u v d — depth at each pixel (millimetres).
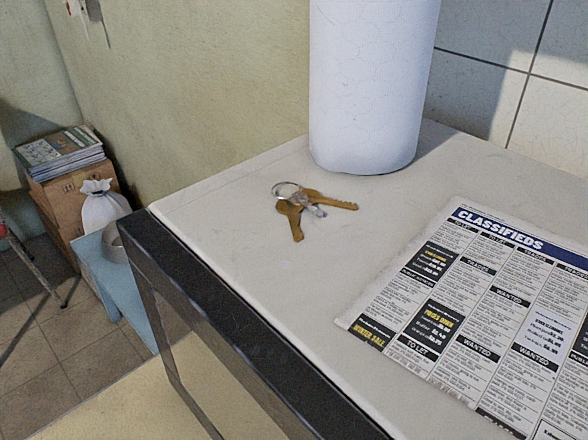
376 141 409
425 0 345
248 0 833
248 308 315
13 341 1713
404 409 253
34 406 1506
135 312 1298
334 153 428
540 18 478
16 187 2026
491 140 580
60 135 1848
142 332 1243
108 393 559
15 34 1760
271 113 932
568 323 290
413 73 379
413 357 274
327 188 423
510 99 539
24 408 1502
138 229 384
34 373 1604
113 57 1462
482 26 527
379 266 341
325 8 358
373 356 280
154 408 542
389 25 347
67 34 1717
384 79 373
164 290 365
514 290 313
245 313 311
